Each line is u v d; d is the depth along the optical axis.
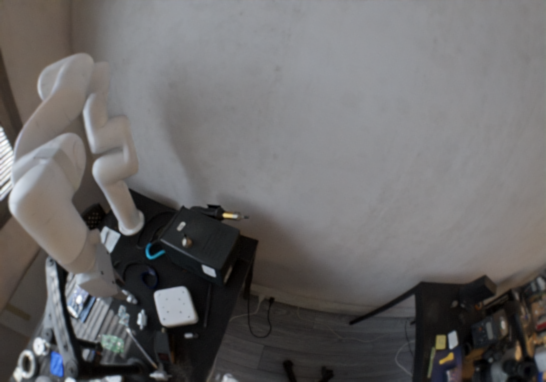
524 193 0.296
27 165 0.080
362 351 0.929
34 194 0.067
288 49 0.360
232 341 0.932
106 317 0.332
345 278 0.893
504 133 0.255
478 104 0.264
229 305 0.508
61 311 0.129
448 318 0.469
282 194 0.634
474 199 0.430
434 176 0.447
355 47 0.318
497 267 0.596
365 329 1.068
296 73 0.394
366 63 0.335
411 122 0.384
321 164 0.532
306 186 0.592
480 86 0.232
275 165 0.571
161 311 0.405
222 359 0.820
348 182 0.546
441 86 0.294
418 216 0.550
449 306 0.515
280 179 0.598
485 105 0.252
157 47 0.386
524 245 0.413
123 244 0.550
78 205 0.771
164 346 0.325
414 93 0.337
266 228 0.764
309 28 0.315
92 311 0.317
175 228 0.503
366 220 0.619
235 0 0.288
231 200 0.711
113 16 0.287
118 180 0.467
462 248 0.582
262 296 1.156
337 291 1.011
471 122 0.304
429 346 0.389
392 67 0.319
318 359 0.894
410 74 0.312
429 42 0.239
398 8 0.216
